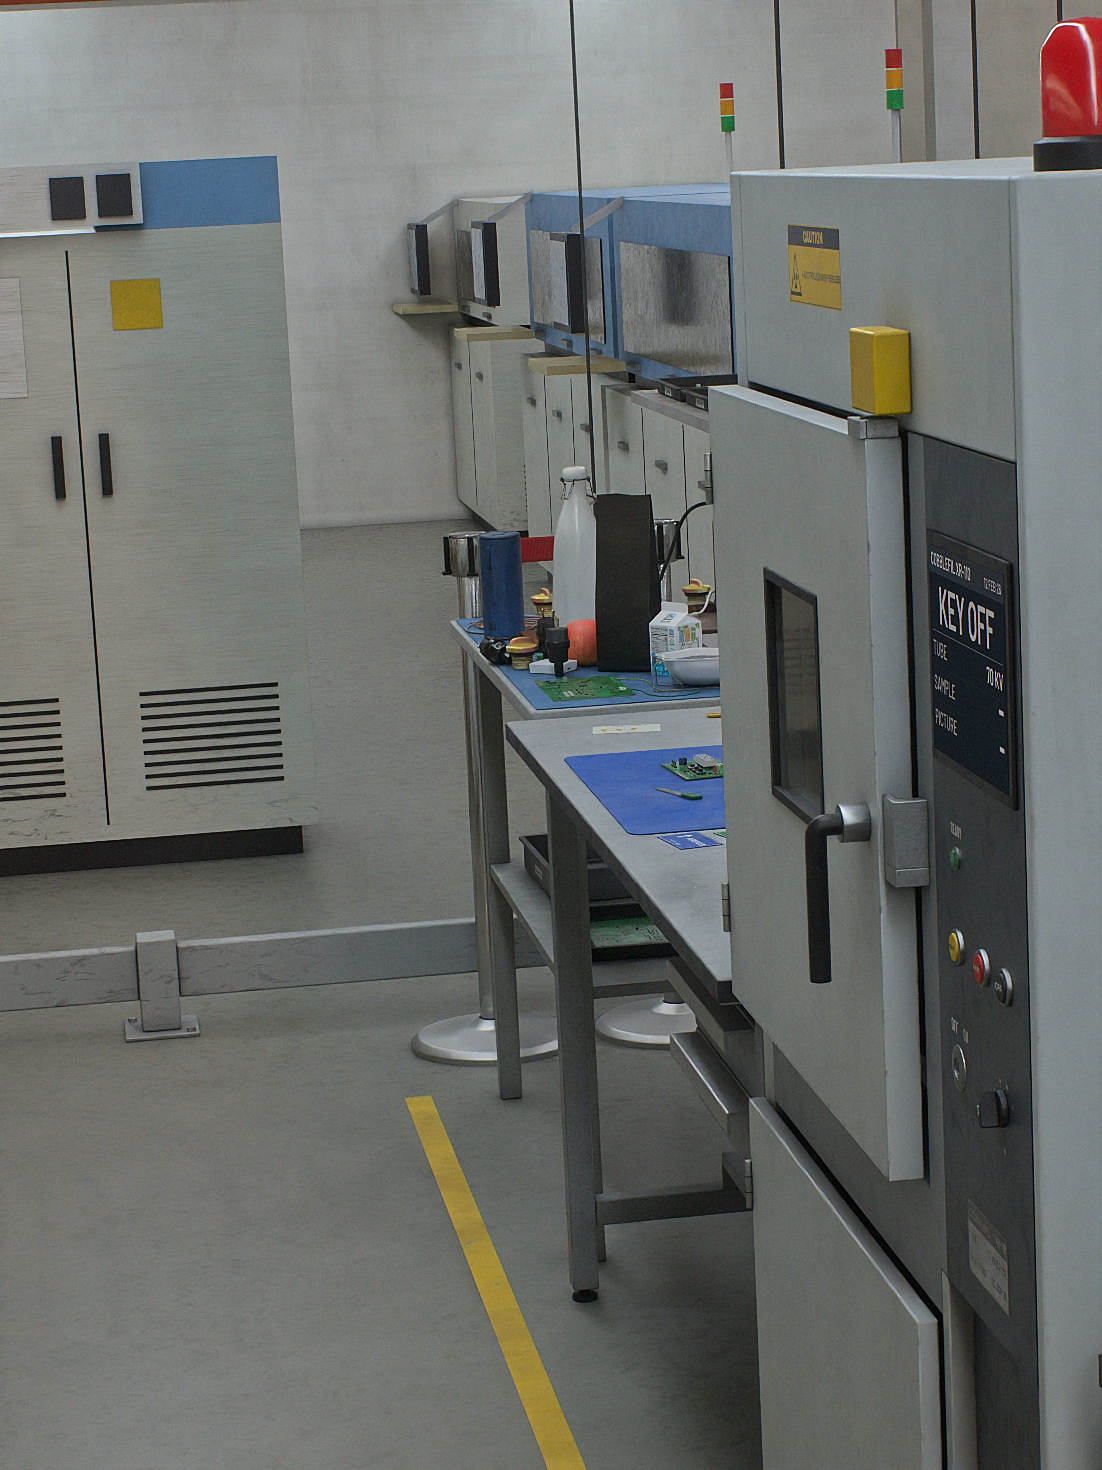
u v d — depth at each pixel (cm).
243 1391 482.2
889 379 259.4
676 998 663.3
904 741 267.4
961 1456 272.2
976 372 241.1
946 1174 267.4
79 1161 597.1
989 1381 266.6
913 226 255.6
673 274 1015.3
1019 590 234.7
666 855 403.6
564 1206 558.5
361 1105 623.3
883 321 267.1
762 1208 334.7
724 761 330.8
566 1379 480.6
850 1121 286.2
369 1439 461.9
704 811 427.6
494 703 609.5
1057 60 236.9
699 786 444.0
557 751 475.5
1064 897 236.8
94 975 678.3
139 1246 548.8
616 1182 569.9
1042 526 232.0
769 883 313.1
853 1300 295.8
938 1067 267.4
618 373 1162.5
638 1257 531.3
